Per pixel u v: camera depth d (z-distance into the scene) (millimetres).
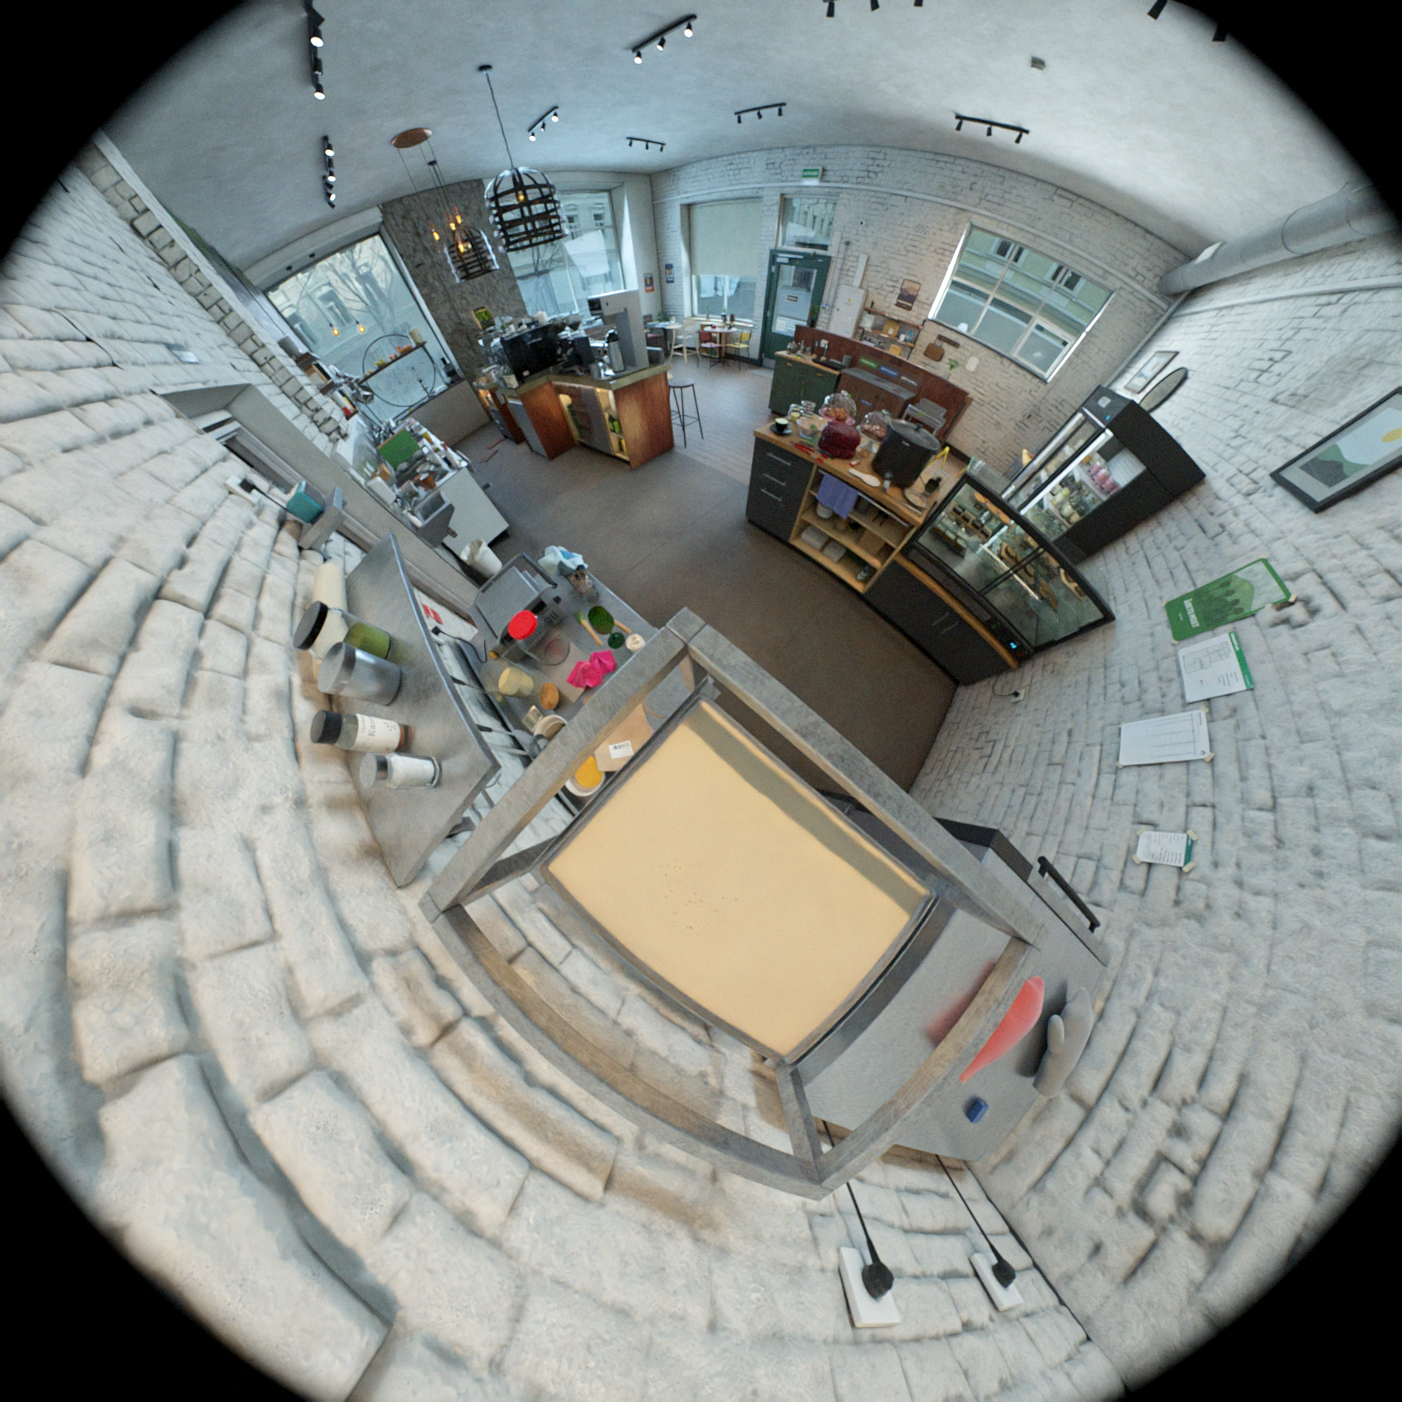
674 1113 92
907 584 1615
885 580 1734
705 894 269
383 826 219
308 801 158
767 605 2075
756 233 1878
